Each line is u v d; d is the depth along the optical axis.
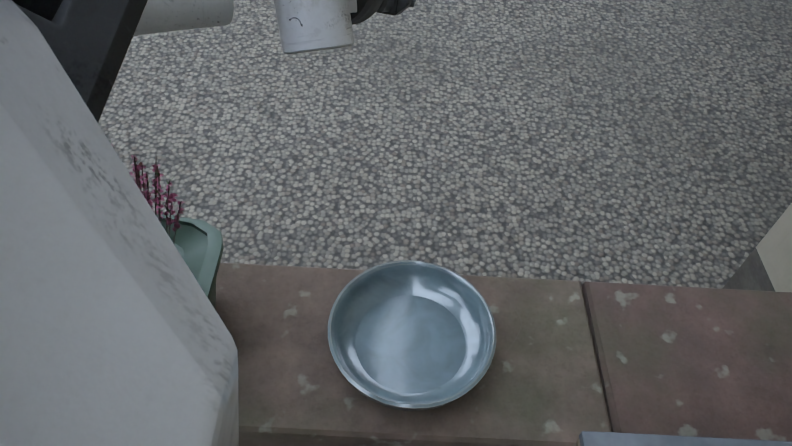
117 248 0.072
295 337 0.780
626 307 0.832
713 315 0.829
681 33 2.651
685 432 0.720
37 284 0.061
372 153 2.072
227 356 0.087
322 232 1.836
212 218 1.854
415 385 0.734
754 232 1.909
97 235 0.069
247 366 0.751
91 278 0.067
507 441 0.706
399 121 2.187
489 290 0.841
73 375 0.061
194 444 0.071
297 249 1.790
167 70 2.326
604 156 2.111
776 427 0.728
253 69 2.353
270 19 2.587
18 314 0.058
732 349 0.796
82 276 0.066
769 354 0.793
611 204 1.962
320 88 2.293
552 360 0.774
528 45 2.541
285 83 2.304
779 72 2.488
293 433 0.705
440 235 1.848
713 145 2.173
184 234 0.724
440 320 0.794
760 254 1.379
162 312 0.074
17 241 0.061
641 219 1.925
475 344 0.765
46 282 0.062
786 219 1.295
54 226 0.065
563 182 2.019
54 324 0.061
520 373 0.761
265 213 1.876
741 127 2.246
